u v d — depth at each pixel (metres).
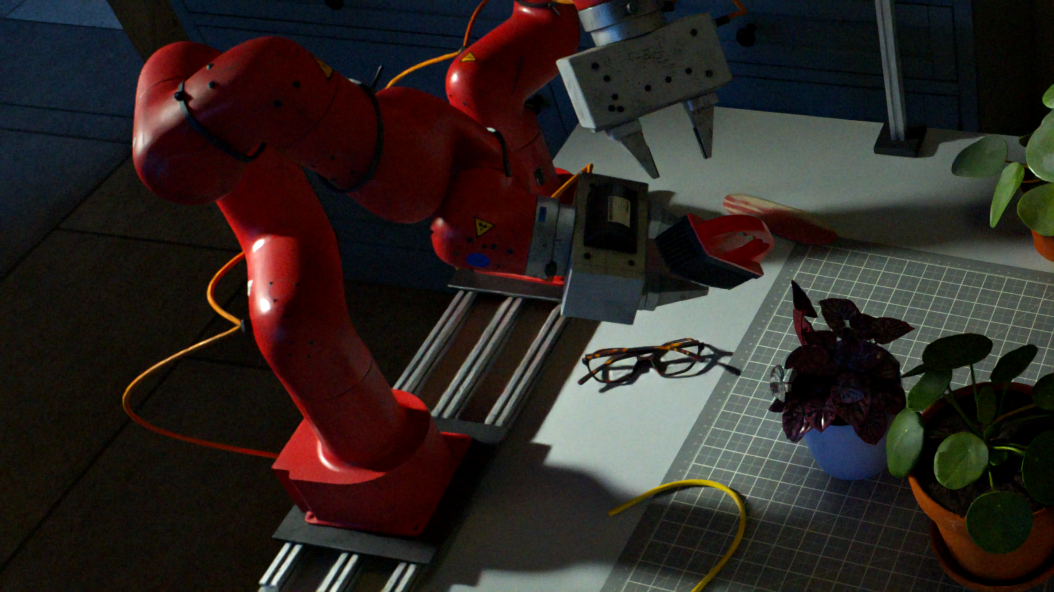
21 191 3.152
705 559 1.337
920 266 1.626
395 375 2.683
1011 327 1.547
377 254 2.788
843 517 1.367
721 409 1.476
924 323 1.557
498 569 1.342
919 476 1.207
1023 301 1.577
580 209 1.254
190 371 2.713
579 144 1.829
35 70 3.511
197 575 2.360
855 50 2.162
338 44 2.381
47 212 3.093
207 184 1.059
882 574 1.316
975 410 1.261
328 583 1.314
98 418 2.633
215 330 2.795
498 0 2.242
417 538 1.340
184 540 2.415
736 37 2.142
